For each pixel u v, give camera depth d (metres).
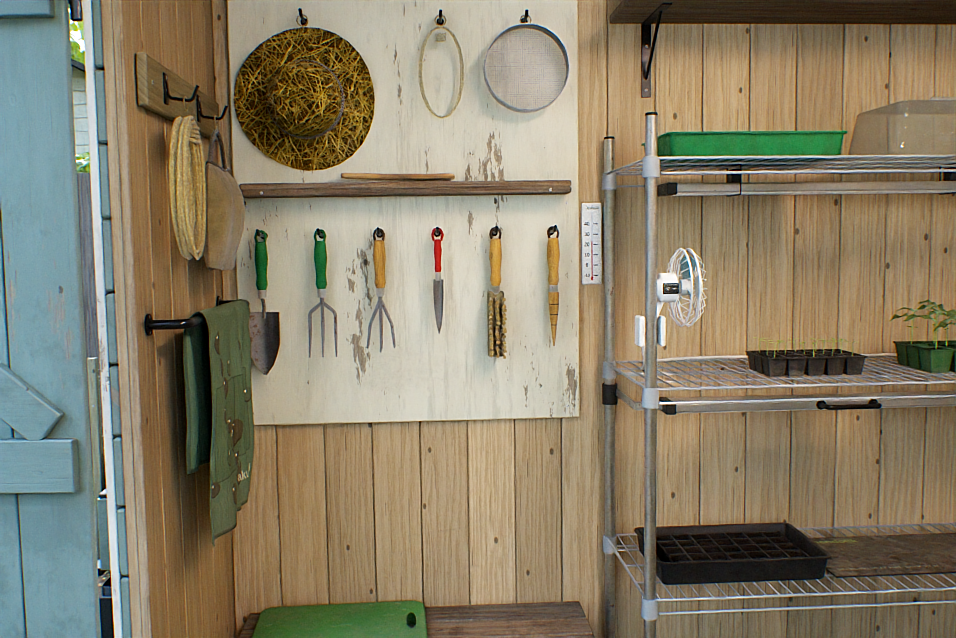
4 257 1.460
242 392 1.864
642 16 2.072
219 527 1.713
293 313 2.136
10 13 1.405
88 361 3.677
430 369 2.167
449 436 2.205
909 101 2.199
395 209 2.129
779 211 2.204
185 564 1.774
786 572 1.895
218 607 2.044
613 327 2.161
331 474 2.196
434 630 2.087
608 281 2.150
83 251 5.479
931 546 2.088
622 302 2.201
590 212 2.167
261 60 2.060
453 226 2.140
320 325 2.143
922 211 2.224
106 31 1.455
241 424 1.862
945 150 2.214
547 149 2.137
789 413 2.249
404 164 2.121
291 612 2.133
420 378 2.167
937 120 2.207
